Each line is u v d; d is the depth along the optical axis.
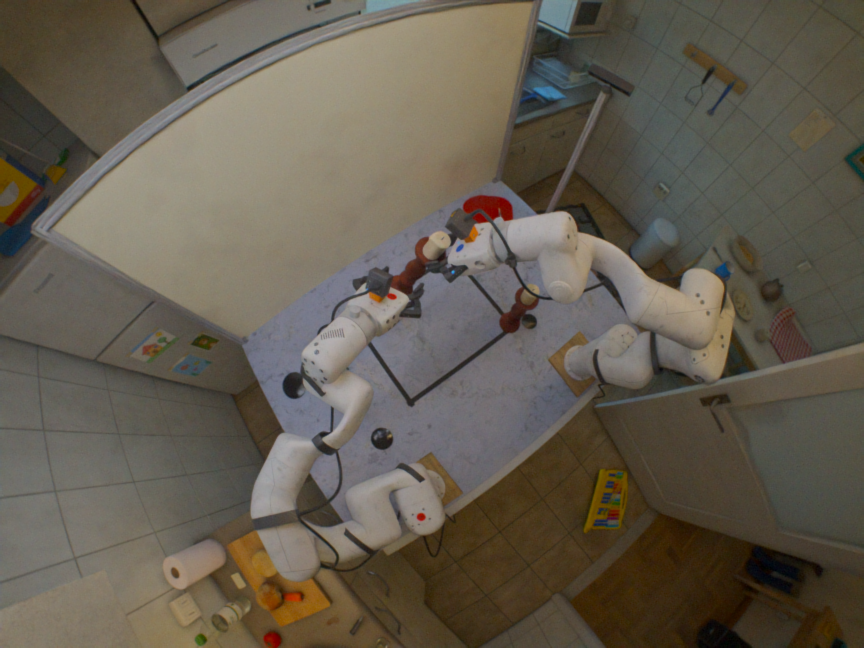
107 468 0.630
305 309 1.088
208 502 1.008
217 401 1.614
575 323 1.069
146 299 0.789
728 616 1.196
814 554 0.482
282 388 0.997
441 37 0.536
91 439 0.625
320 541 0.514
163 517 0.733
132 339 0.845
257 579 0.737
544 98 1.495
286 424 0.958
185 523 0.810
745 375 0.700
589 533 1.553
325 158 0.678
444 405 0.985
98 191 0.334
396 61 0.543
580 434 1.766
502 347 1.043
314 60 0.439
